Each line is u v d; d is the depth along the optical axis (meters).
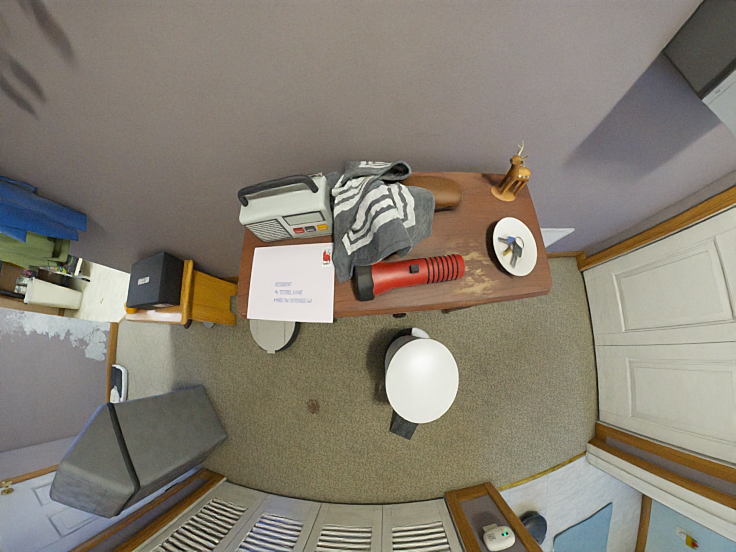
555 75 0.206
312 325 1.107
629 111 0.208
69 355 0.690
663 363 0.493
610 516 0.635
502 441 0.900
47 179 0.174
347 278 0.366
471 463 0.887
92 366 0.866
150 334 1.133
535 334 1.023
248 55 0.189
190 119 0.242
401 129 0.343
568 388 0.926
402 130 0.346
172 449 0.603
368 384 1.024
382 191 0.259
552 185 0.468
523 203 0.390
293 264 0.379
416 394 0.610
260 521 0.669
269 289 0.371
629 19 0.096
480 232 0.378
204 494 0.710
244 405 1.012
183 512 0.552
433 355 0.636
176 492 0.646
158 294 0.591
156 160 0.286
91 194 0.279
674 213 0.435
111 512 0.295
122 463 0.374
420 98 0.283
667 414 0.425
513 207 0.388
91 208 0.318
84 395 0.750
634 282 0.682
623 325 0.749
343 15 0.169
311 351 1.075
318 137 0.346
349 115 0.309
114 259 0.644
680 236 0.421
